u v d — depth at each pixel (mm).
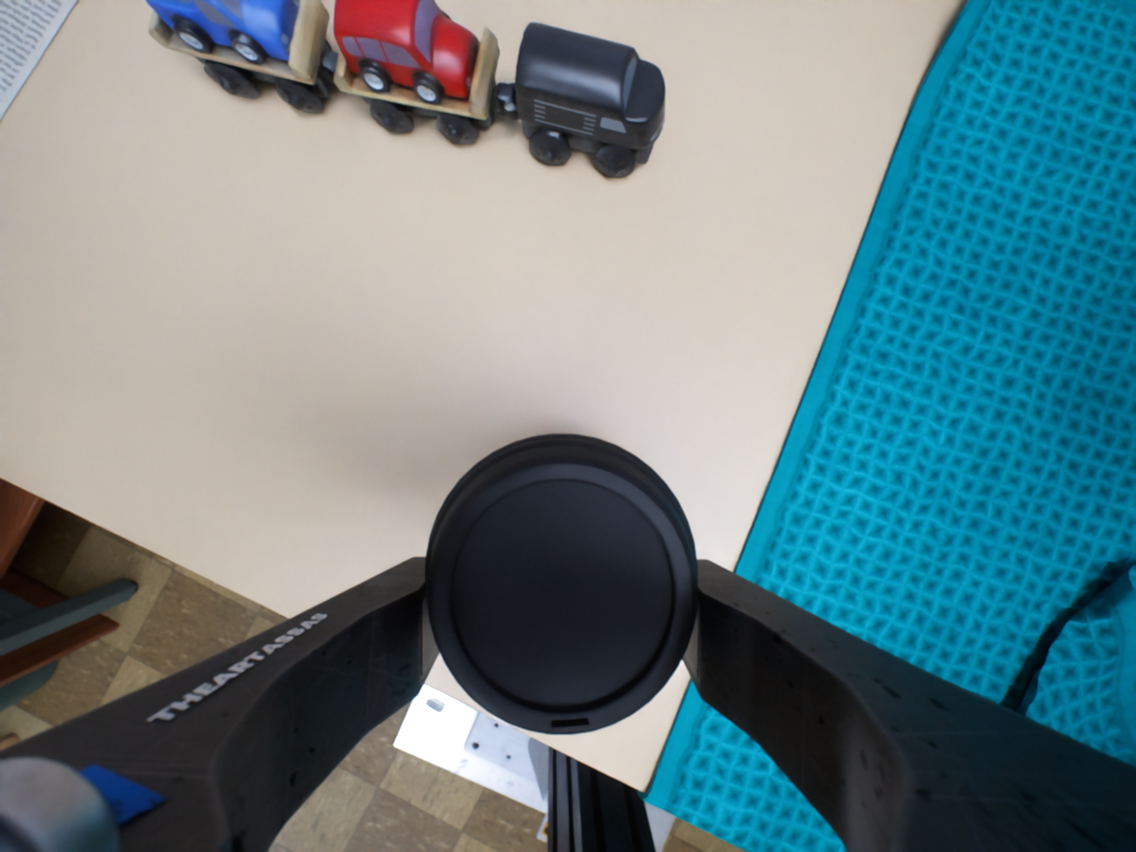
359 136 193
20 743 51
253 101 193
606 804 308
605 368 192
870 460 190
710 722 188
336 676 75
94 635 911
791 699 73
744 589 94
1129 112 194
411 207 193
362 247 192
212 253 191
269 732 62
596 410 192
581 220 193
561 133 173
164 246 191
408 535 191
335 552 190
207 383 191
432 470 191
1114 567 191
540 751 434
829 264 194
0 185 191
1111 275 193
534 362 192
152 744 51
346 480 191
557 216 193
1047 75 194
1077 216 193
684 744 187
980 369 191
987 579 190
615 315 193
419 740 501
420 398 191
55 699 961
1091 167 193
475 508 85
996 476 191
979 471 191
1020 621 190
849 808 61
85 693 962
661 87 157
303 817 963
